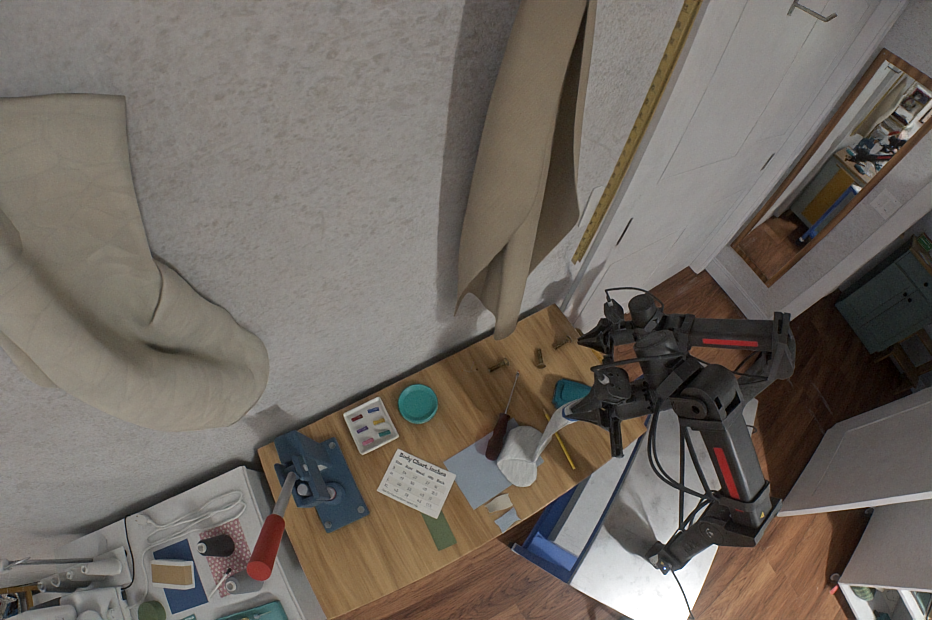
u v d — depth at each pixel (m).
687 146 0.727
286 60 0.230
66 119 0.132
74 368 0.179
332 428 0.801
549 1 0.210
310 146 0.312
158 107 0.198
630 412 0.484
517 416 0.829
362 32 0.242
